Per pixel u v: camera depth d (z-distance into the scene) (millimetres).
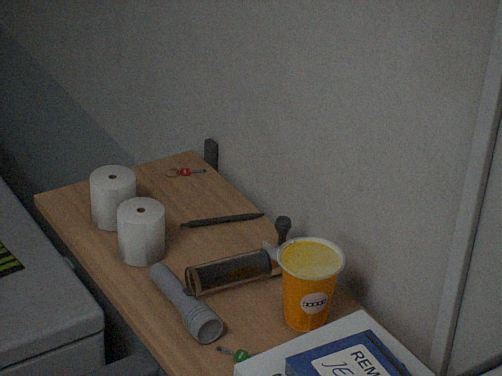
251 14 1516
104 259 1499
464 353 1295
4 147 2889
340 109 1383
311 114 1449
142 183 1677
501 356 902
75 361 2211
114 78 2044
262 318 1404
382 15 1248
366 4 1269
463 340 1289
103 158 2225
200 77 1716
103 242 1534
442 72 1181
